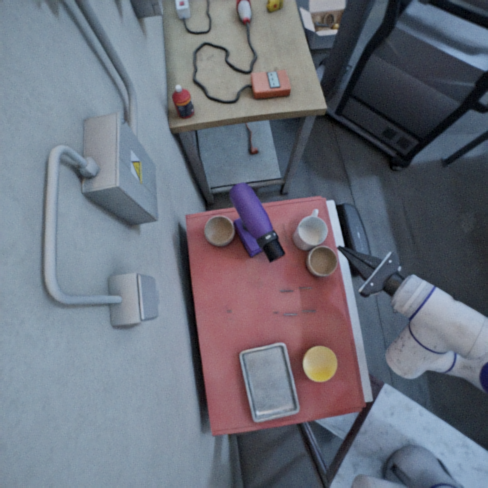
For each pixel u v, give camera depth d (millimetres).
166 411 489
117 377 337
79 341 272
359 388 731
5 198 203
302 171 1827
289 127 1903
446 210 1754
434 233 1722
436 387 1521
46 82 271
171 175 858
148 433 395
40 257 233
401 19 1134
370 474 722
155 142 703
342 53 1421
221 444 989
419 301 537
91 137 332
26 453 193
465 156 1840
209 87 934
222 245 760
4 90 218
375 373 1548
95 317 312
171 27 1004
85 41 368
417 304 539
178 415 553
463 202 1765
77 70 336
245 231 740
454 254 1689
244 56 963
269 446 1475
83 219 316
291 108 908
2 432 178
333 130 1894
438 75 1161
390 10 1095
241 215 590
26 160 230
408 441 737
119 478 301
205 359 742
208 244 810
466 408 1495
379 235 1725
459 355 512
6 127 214
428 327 530
